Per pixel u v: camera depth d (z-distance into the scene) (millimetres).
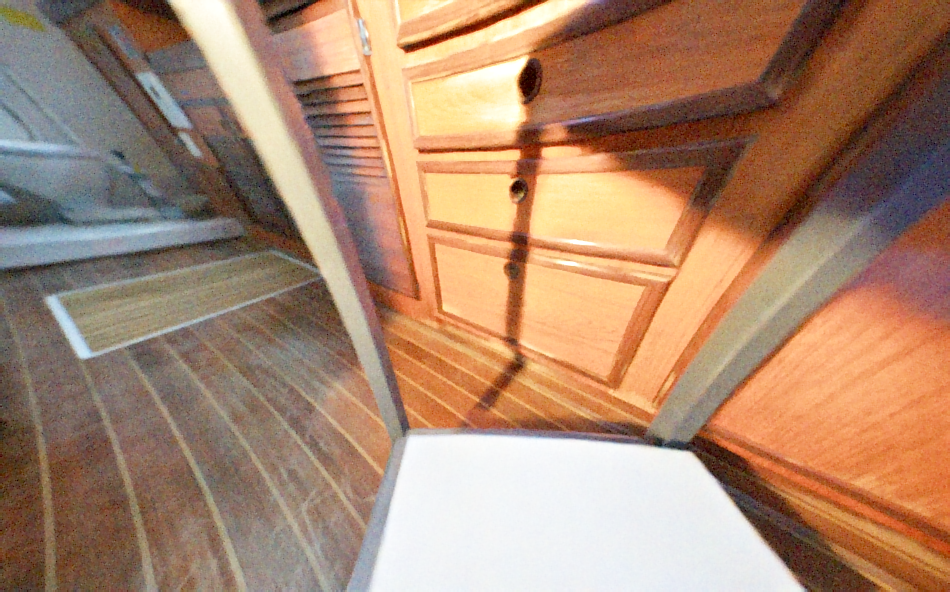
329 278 223
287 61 689
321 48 605
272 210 1466
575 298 487
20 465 650
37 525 555
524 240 484
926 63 251
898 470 377
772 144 302
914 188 180
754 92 282
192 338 958
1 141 1487
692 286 390
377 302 1103
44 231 1618
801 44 264
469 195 518
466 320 724
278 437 618
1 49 1667
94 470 617
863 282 310
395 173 659
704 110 300
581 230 422
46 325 1075
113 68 1607
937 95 174
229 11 142
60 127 1765
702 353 283
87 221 1698
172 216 1894
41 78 1732
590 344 518
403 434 370
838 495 435
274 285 1296
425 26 425
